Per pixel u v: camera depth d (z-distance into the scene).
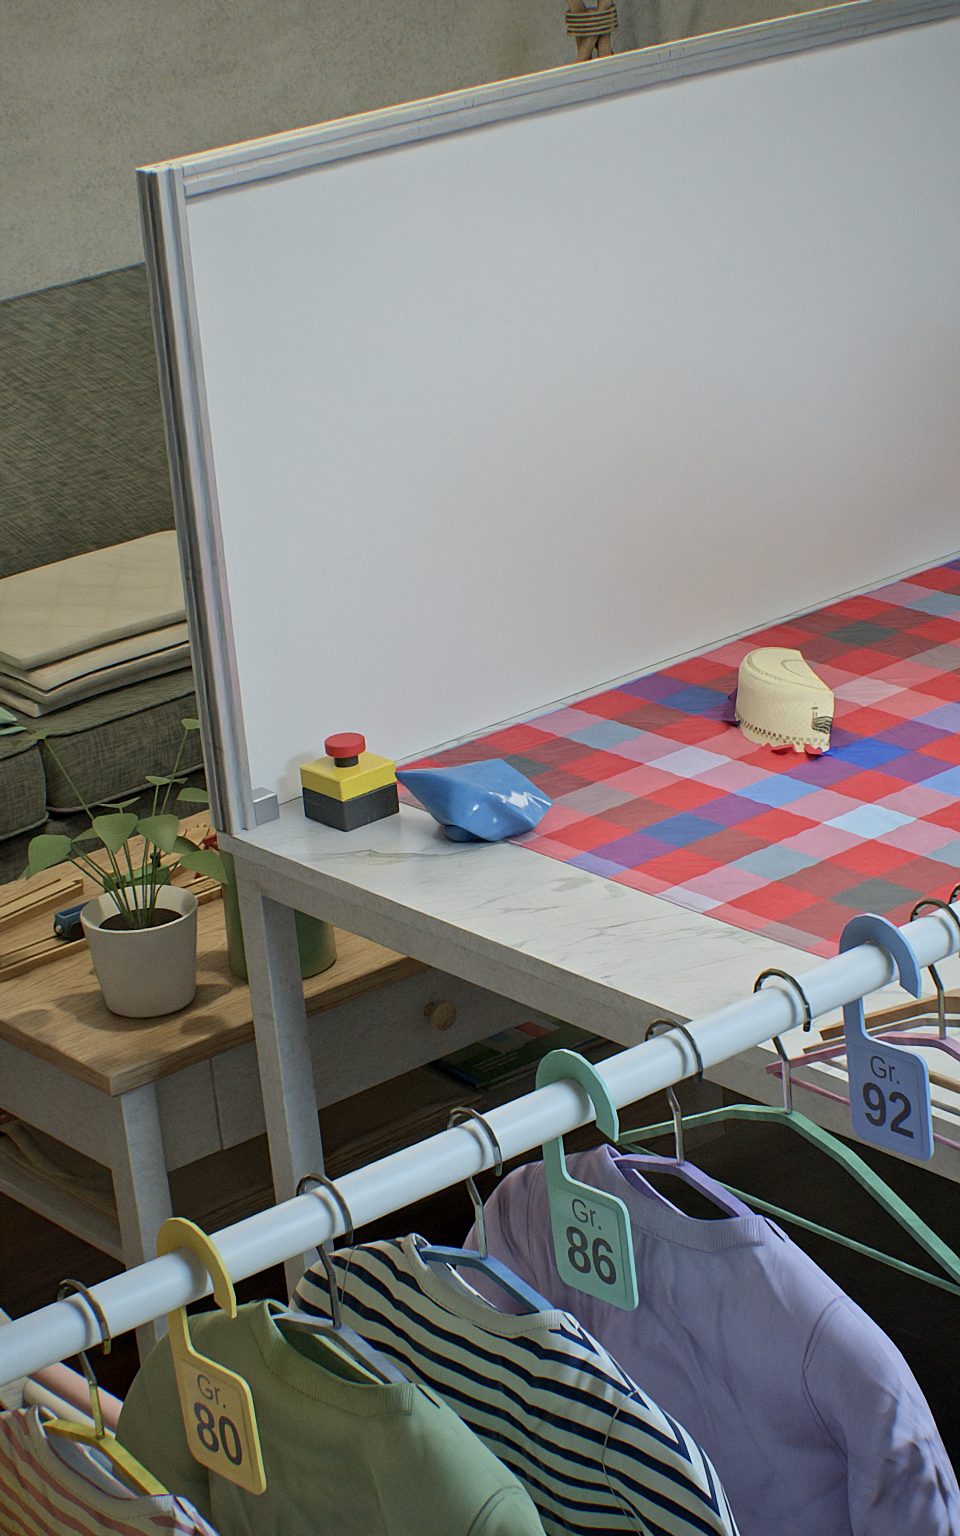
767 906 3.293
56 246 5.817
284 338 3.507
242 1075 3.998
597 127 3.703
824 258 3.958
